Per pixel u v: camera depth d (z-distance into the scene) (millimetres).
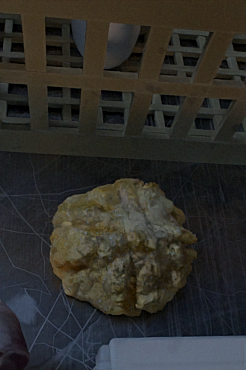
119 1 134
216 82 171
